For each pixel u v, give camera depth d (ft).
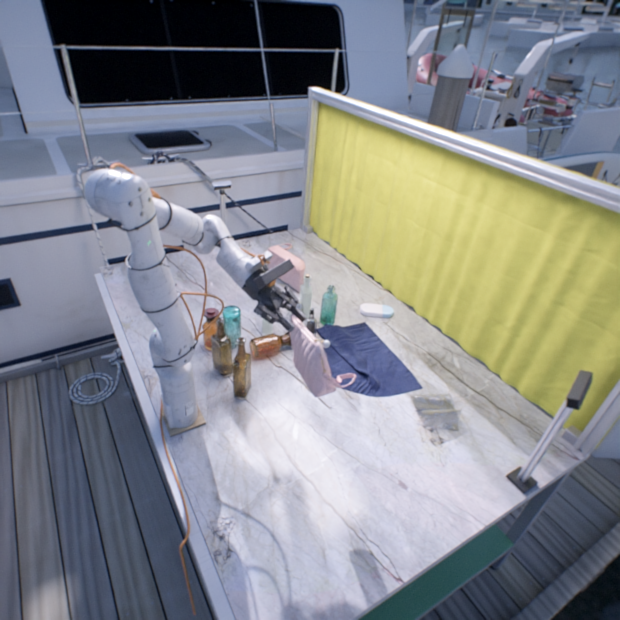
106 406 7.483
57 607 5.024
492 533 5.272
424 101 14.084
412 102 14.522
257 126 11.560
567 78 19.675
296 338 3.384
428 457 4.023
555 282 4.119
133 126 10.816
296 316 3.617
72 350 9.334
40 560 5.424
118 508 6.027
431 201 5.205
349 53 13.395
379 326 5.631
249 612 2.921
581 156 12.551
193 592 5.234
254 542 3.300
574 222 3.834
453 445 4.152
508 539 5.223
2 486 6.189
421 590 4.706
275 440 4.078
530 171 3.926
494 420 4.438
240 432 4.129
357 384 4.739
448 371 5.003
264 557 3.216
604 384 3.949
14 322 8.377
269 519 3.454
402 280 5.996
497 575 5.601
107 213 2.646
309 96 6.588
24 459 6.560
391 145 5.561
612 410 3.798
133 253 2.831
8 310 8.196
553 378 4.408
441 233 5.191
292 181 9.893
